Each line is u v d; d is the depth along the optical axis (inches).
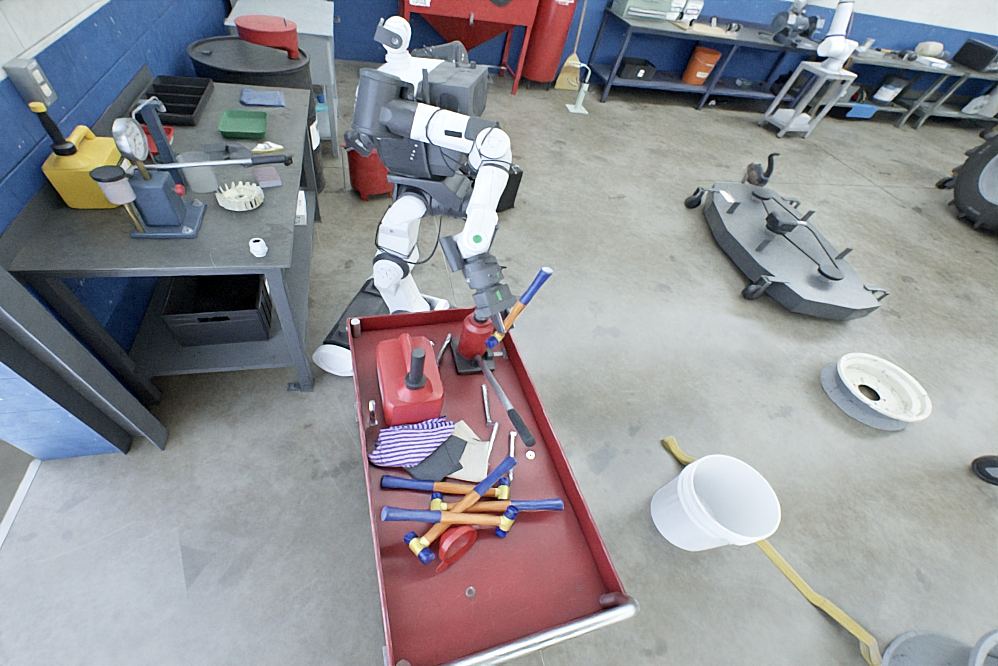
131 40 72.11
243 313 63.54
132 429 63.66
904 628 63.09
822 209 155.84
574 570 37.72
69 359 45.43
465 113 43.57
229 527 59.09
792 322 108.38
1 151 44.51
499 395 40.81
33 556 53.75
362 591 56.34
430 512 35.22
